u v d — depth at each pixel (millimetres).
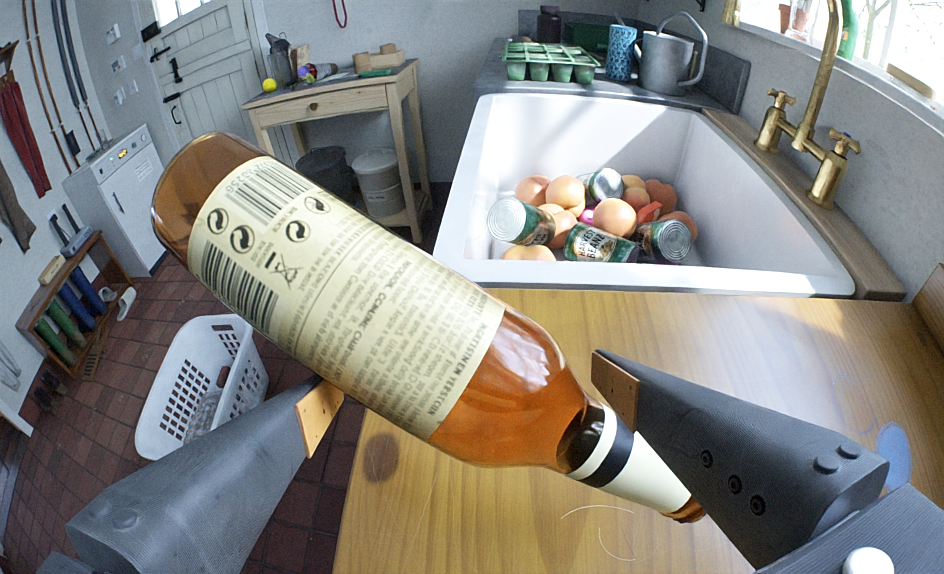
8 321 733
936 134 196
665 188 731
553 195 683
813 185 406
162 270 1726
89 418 998
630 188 712
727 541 153
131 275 1685
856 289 307
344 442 1091
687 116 667
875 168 326
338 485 990
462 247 337
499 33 1325
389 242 95
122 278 1576
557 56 761
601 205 615
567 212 651
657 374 89
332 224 88
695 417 65
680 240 565
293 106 1237
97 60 1000
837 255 340
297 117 1275
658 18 1023
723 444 55
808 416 198
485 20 1282
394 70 1235
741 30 584
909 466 151
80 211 1257
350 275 85
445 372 87
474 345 90
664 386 80
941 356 213
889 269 312
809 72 418
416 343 86
